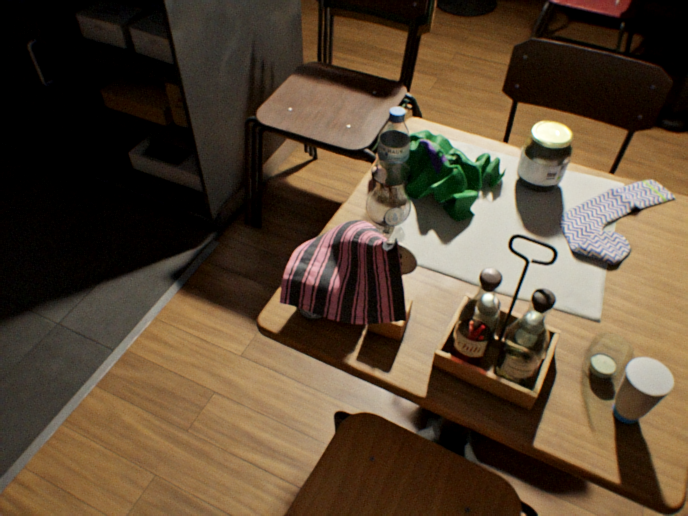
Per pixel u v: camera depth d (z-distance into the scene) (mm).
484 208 1197
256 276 2052
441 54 3085
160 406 1716
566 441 864
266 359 1827
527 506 1114
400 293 881
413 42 1875
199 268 2074
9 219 2229
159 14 1808
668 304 1037
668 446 861
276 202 2308
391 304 891
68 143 2139
